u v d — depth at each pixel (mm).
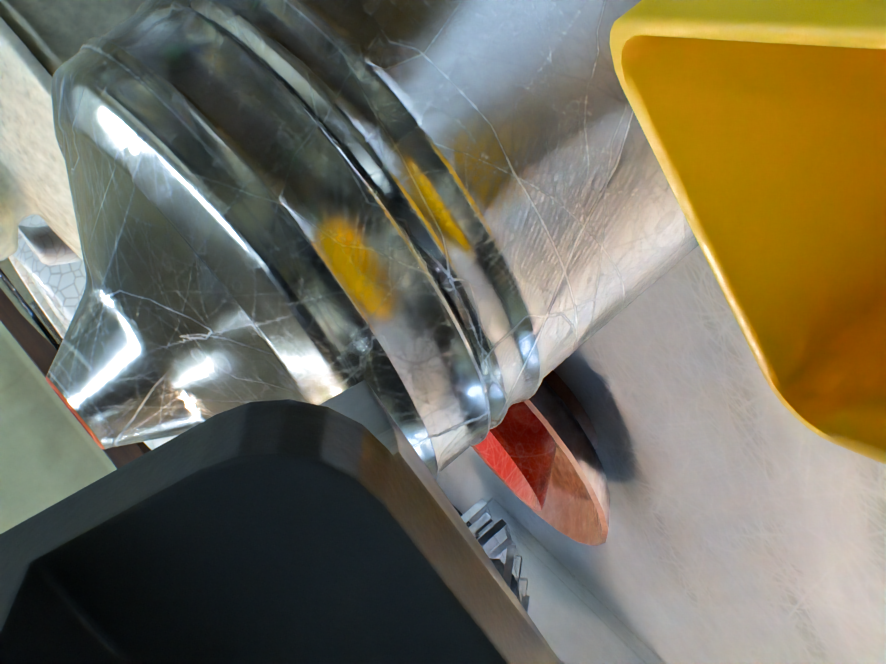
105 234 182
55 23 288
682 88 135
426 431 178
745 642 390
